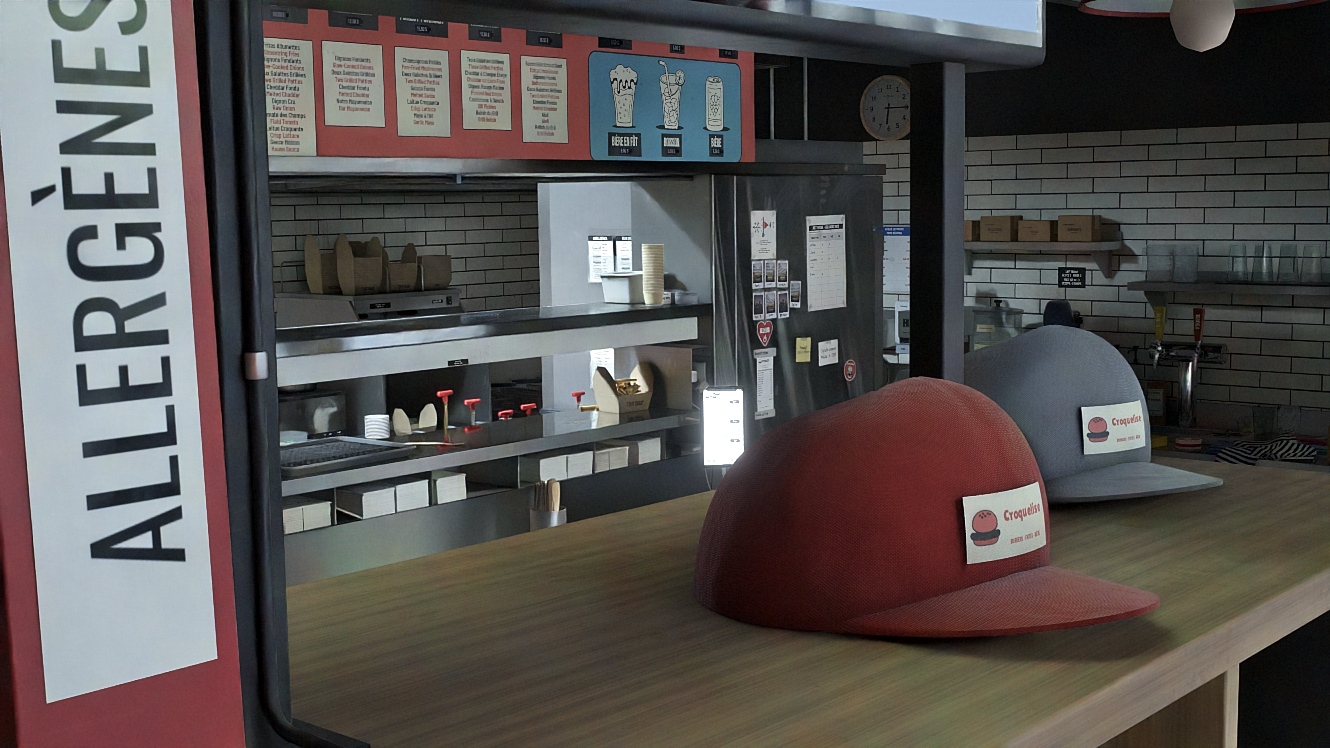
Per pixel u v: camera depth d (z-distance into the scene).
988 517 0.769
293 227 6.875
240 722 0.334
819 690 0.681
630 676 0.705
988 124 7.062
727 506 0.815
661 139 4.439
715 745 0.614
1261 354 6.352
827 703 0.663
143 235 0.314
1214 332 6.468
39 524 0.299
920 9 0.874
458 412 6.963
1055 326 1.132
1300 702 1.197
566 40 4.136
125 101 0.311
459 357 3.913
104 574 0.309
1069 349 1.104
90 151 0.305
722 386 4.511
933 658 0.725
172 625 0.321
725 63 4.630
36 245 0.297
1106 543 0.960
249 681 0.595
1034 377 1.093
